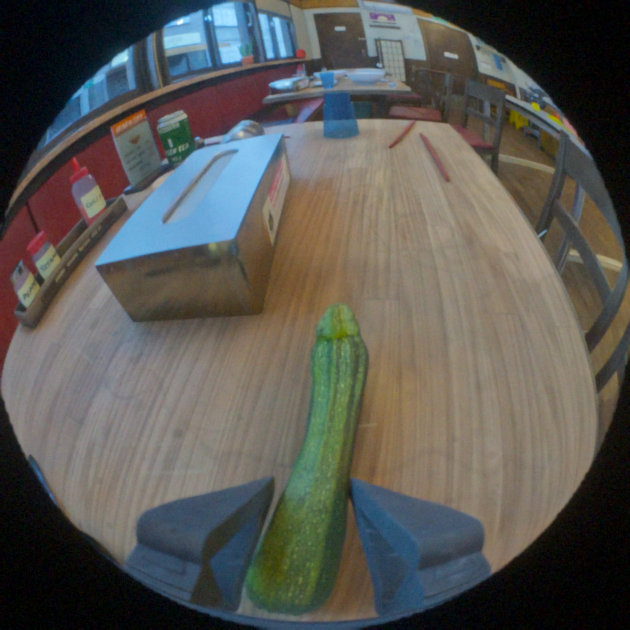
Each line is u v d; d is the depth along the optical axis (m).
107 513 0.125
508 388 0.156
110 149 0.772
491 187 0.325
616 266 0.803
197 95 1.198
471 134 1.282
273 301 0.234
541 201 1.578
